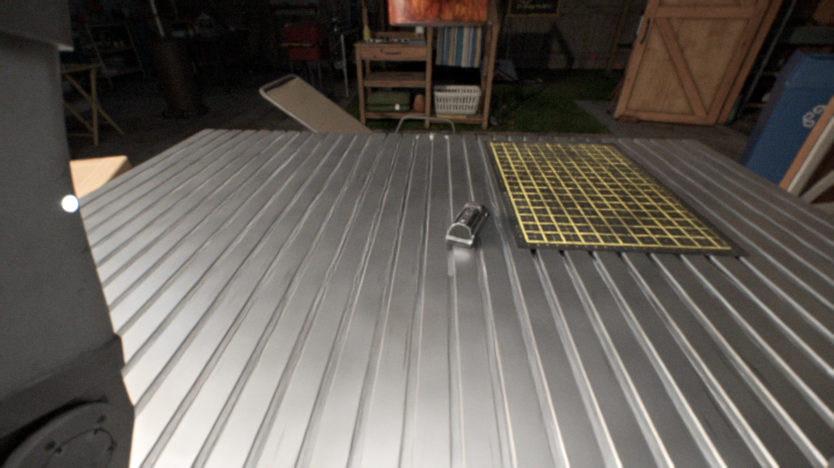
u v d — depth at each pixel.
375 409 0.301
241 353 0.349
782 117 2.488
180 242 0.514
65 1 0.132
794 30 4.020
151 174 0.709
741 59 3.592
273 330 0.389
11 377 0.133
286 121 4.197
